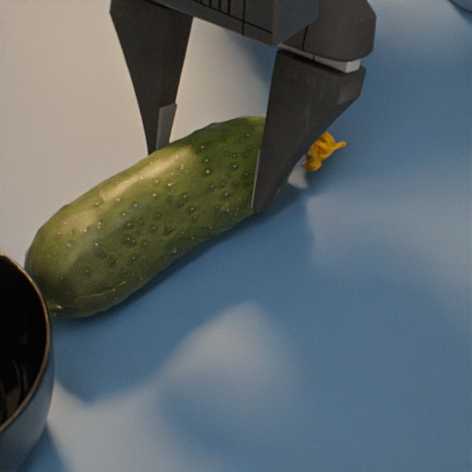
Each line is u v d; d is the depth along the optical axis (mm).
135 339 619
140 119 695
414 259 639
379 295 628
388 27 726
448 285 630
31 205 666
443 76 705
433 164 671
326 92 577
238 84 707
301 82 582
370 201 659
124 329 622
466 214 653
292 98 588
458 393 597
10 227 658
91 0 746
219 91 704
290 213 657
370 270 636
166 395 601
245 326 621
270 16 511
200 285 635
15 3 747
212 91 705
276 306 626
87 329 623
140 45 628
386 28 726
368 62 712
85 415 597
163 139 648
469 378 601
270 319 622
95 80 712
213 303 629
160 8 615
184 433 590
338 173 670
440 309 622
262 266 640
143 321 624
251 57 717
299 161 676
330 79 574
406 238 646
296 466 579
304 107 586
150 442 588
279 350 613
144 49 628
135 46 630
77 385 606
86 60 720
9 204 666
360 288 630
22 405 521
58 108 702
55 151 685
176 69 636
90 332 622
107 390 604
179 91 705
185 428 592
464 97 696
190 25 632
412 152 676
